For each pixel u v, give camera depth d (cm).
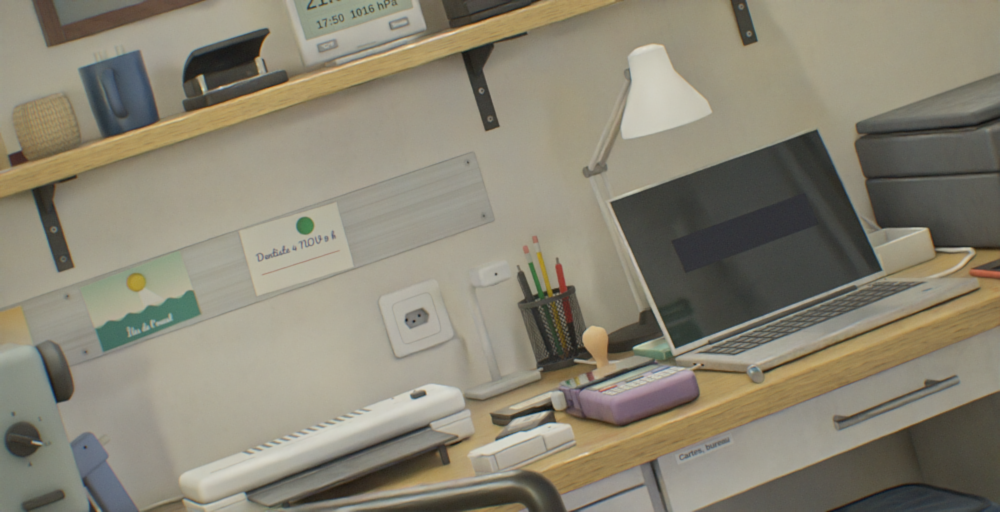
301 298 356.5
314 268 356.4
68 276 345.5
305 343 356.7
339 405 358.3
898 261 354.6
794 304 338.8
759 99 380.2
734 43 378.9
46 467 304.5
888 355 310.9
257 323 354.3
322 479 313.8
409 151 361.9
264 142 354.8
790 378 306.4
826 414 314.7
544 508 71.0
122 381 348.0
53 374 307.2
